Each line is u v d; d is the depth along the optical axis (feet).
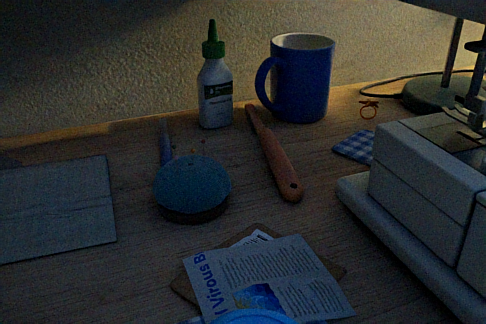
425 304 1.037
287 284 1.058
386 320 0.998
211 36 1.685
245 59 2.083
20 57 1.739
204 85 1.741
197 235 1.257
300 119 1.855
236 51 2.049
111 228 1.255
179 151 1.679
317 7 2.091
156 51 1.917
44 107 1.859
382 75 2.415
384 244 1.218
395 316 1.008
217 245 1.220
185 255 1.186
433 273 1.002
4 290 1.084
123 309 1.031
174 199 1.254
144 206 1.378
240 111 1.993
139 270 1.139
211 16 1.932
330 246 1.213
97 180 1.471
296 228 1.280
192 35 1.941
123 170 1.564
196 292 1.050
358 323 0.992
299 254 1.169
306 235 1.253
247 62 2.094
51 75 1.810
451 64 1.938
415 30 2.355
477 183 0.905
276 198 1.410
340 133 1.798
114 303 1.046
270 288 1.040
